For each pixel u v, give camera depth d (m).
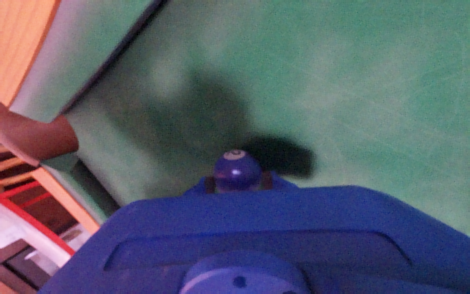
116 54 0.175
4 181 1.336
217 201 0.106
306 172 0.161
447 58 0.101
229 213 0.094
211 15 0.134
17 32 0.162
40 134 0.342
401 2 0.098
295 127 0.146
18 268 1.238
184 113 0.187
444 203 0.132
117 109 0.229
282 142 0.157
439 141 0.117
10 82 0.207
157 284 0.062
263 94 0.144
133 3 0.116
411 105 0.113
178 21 0.145
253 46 0.131
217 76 0.153
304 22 0.114
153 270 0.068
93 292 0.064
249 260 0.053
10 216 0.983
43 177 0.322
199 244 0.079
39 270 1.300
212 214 0.095
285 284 0.052
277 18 0.118
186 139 0.204
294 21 0.116
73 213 0.360
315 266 0.061
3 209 0.982
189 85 0.169
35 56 0.172
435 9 0.096
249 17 0.124
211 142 0.191
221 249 0.074
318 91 0.128
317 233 0.077
